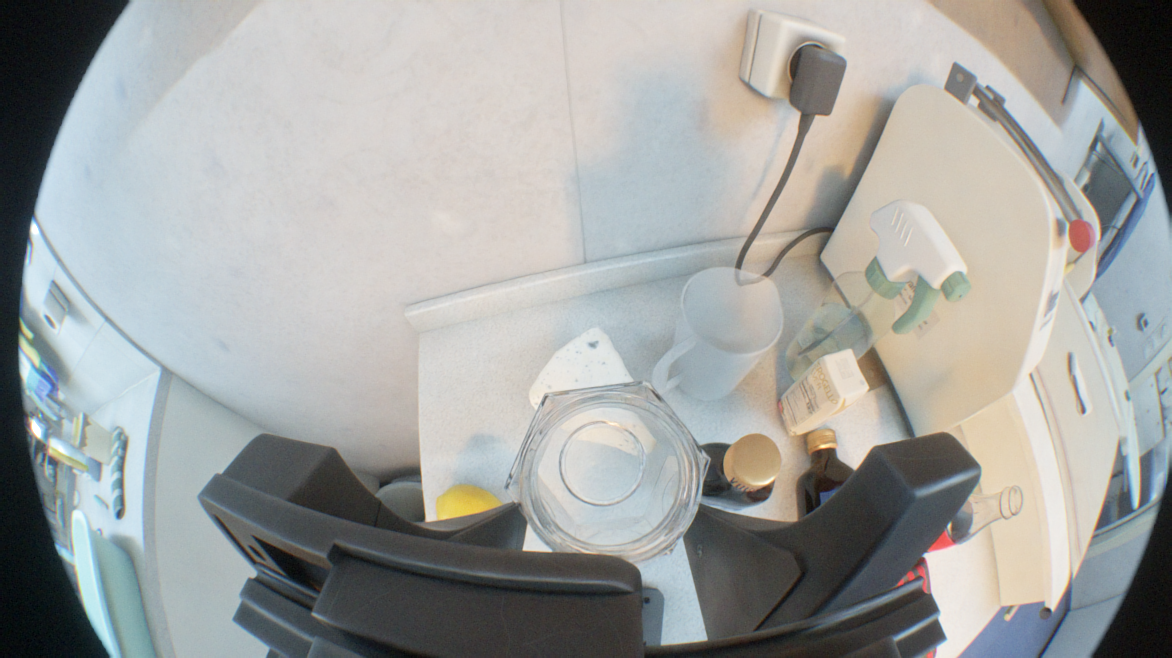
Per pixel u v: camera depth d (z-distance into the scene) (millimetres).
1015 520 187
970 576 205
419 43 160
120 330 175
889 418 323
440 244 317
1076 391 192
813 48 158
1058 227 103
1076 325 249
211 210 177
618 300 410
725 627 79
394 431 663
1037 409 199
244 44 92
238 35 83
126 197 92
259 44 100
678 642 235
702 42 201
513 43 181
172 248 173
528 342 387
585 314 402
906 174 242
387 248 300
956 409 234
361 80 166
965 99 141
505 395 357
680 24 187
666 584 263
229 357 333
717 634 83
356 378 467
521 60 194
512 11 161
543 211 318
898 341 311
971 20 117
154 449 221
